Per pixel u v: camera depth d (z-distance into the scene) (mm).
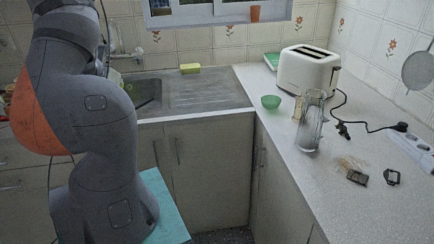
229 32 1516
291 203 899
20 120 525
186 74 1506
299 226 854
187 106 1227
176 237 751
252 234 1692
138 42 1468
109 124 559
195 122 1158
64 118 521
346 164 879
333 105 1186
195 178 1350
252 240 1659
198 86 1392
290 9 1524
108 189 640
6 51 1388
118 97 577
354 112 1134
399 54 1128
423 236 663
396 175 832
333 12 1547
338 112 1138
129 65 1529
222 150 1277
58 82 542
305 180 827
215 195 1443
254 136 1274
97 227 682
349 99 1225
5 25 1323
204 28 1482
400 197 763
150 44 1484
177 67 1581
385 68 1213
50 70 548
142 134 1156
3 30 1334
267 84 1376
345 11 1443
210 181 1378
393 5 1129
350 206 743
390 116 1101
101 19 1376
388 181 813
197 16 1530
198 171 1327
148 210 763
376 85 1281
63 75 567
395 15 1125
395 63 1155
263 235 1327
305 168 870
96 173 628
